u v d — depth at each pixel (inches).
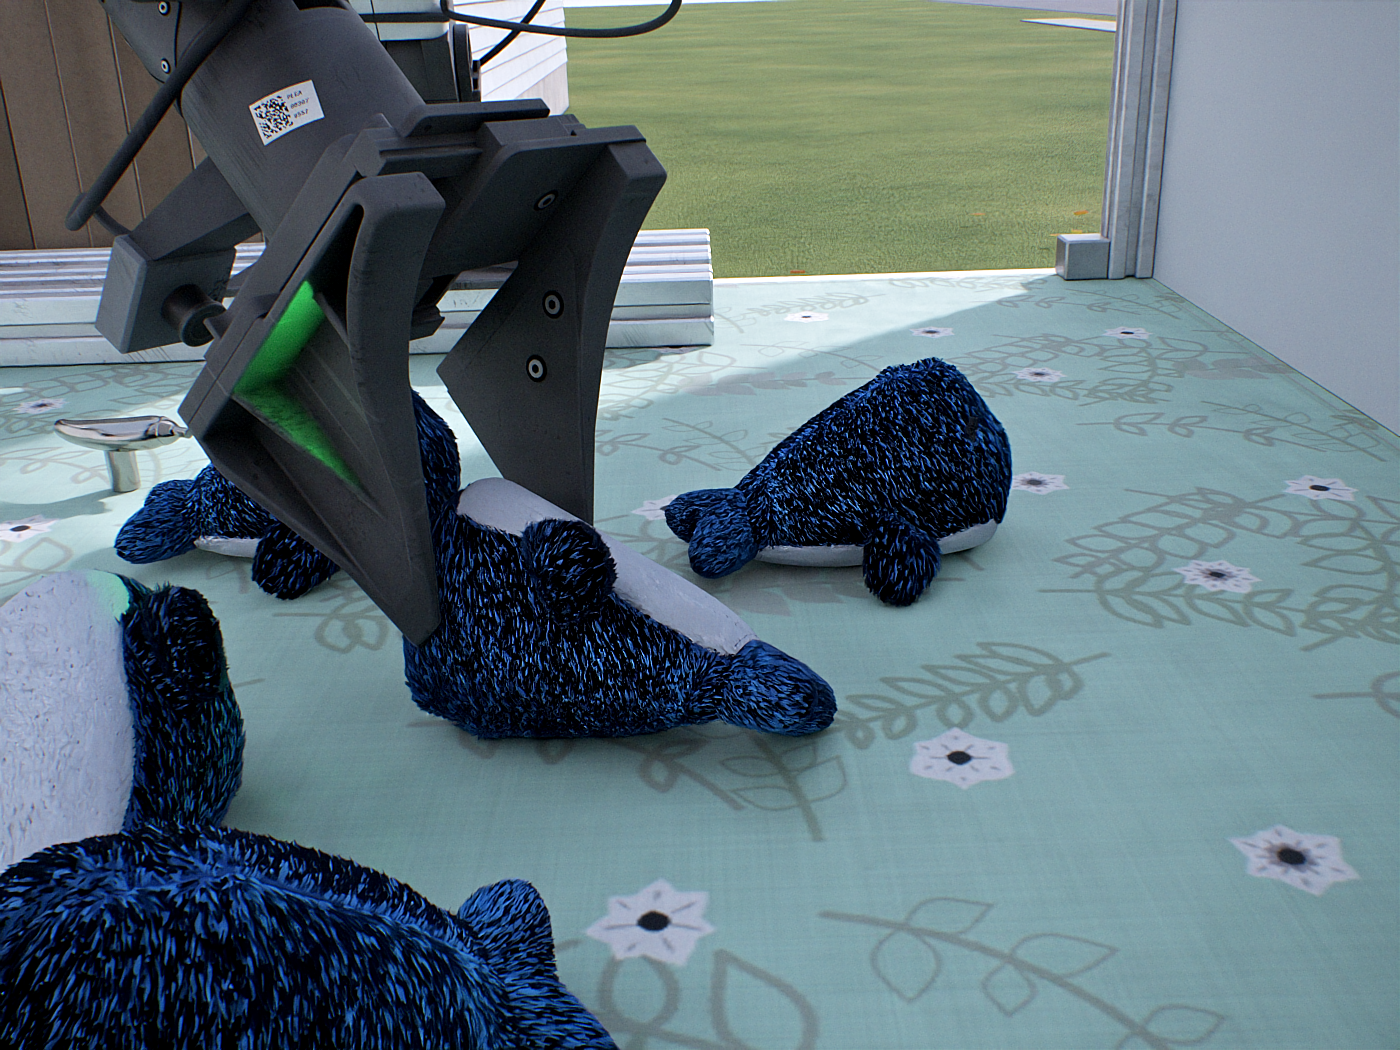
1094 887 12.52
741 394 27.68
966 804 13.82
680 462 23.89
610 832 13.55
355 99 14.04
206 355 14.53
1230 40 30.96
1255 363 28.68
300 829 13.76
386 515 14.01
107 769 11.38
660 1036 10.91
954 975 11.48
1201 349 29.85
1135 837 13.22
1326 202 26.49
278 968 7.78
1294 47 27.68
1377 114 24.41
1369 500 21.25
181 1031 7.37
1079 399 26.67
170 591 11.82
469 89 31.36
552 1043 9.77
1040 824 13.46
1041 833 13.32
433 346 31.28
